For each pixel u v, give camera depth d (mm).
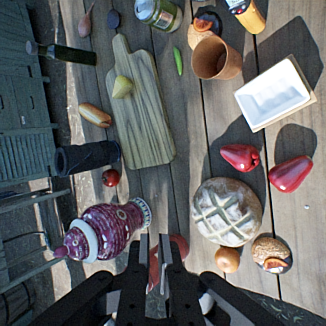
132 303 106
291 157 489
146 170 756
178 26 582
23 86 2223
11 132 2128
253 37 497
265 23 477
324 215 470
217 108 570
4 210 2094
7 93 2118
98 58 805
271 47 477
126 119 747
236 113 544
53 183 2805
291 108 430
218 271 650
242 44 511
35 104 2301
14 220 3901
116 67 734
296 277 524
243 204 503
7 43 2153
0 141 2073
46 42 2374
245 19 429
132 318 98
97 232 624
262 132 517
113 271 2332
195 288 130
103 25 763
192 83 601
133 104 716
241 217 499
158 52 649
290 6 449
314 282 505
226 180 538
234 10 406
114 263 2298
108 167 876
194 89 600
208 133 596
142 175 771
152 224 781
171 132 667
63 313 105
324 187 462
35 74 2313
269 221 540
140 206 762
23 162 2198
